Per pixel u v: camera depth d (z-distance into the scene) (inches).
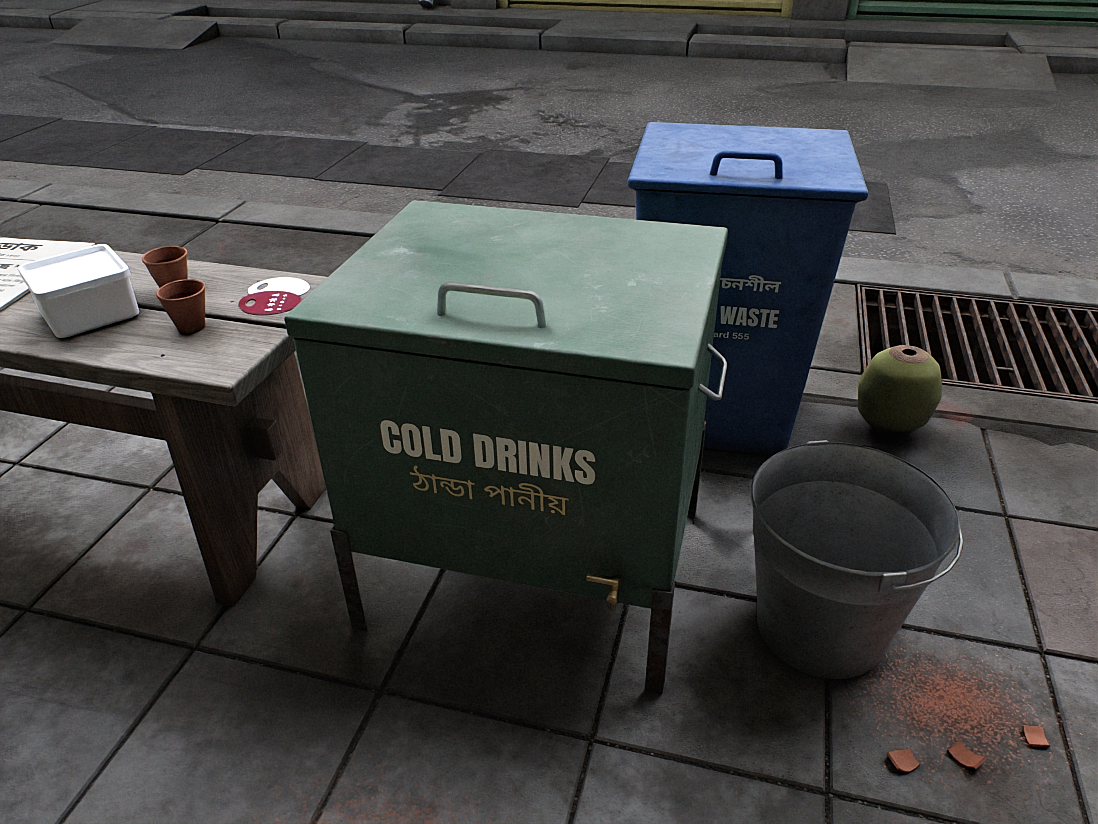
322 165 118.14
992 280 85.36
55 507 58.61
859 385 63.12
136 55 180.41
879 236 95.40
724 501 58.24
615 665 46.93
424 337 35.96
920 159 117.26
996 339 83.28
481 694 45.42
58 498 59.41
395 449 40.26
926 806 39.88
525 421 37.24
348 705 44.96
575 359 34.55
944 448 62.88
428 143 126.33
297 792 40.90
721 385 41.34
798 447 47.38
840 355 74.05
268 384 50.82
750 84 152.95
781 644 46.19
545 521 40.38
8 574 53.29
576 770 41.69
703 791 40.70
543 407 36.54
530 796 40.59
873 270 87.70
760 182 49.83
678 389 34.23
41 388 53.10
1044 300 81.75
